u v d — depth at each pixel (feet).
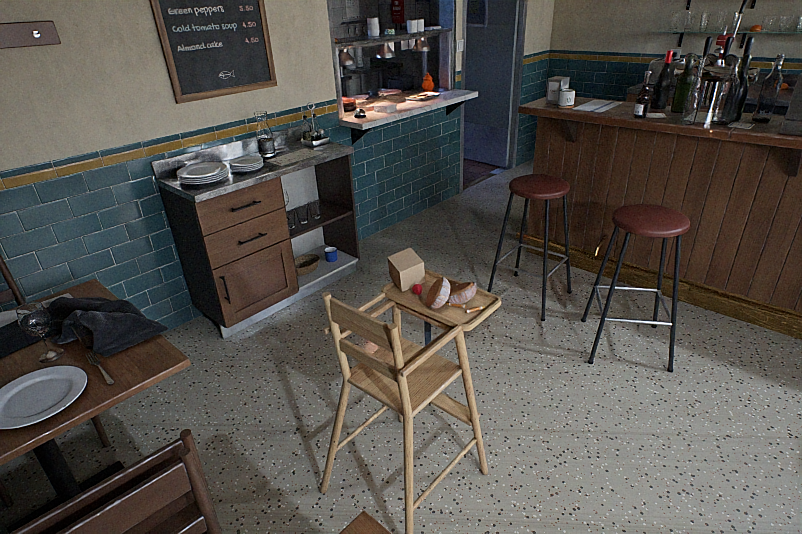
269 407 8.058
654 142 9.360
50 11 7.227
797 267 8.605
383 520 6.288
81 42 7.585
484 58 16.722
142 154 8.658
